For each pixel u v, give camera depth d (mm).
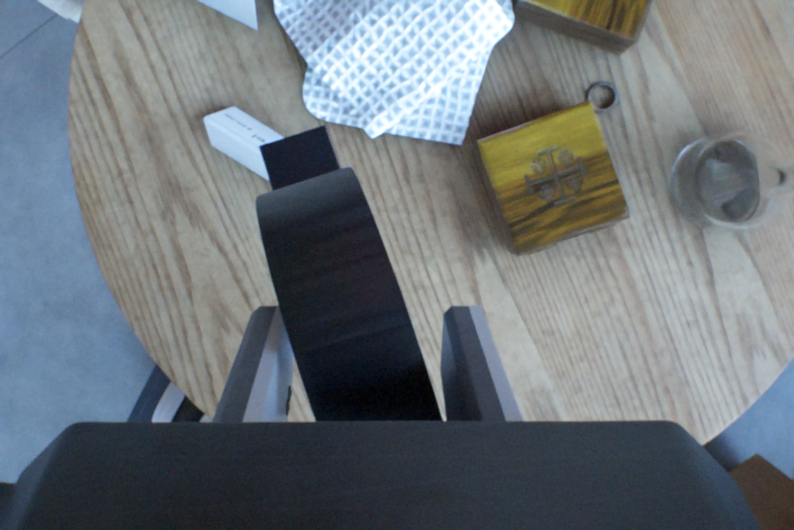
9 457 1319
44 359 1305
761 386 500
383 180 510
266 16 510
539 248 466
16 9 1281
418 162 508
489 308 509
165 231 521
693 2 491
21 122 1289
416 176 508
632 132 498
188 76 515
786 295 496
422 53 474
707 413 503
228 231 518
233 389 130
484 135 504
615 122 498
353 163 510
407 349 143
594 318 505
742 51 491
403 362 143
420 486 92
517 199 463
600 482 93
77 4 784
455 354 147
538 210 463
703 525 86
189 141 517
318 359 142
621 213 460
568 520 88
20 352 1308
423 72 477
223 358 522
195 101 515
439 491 92
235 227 518
